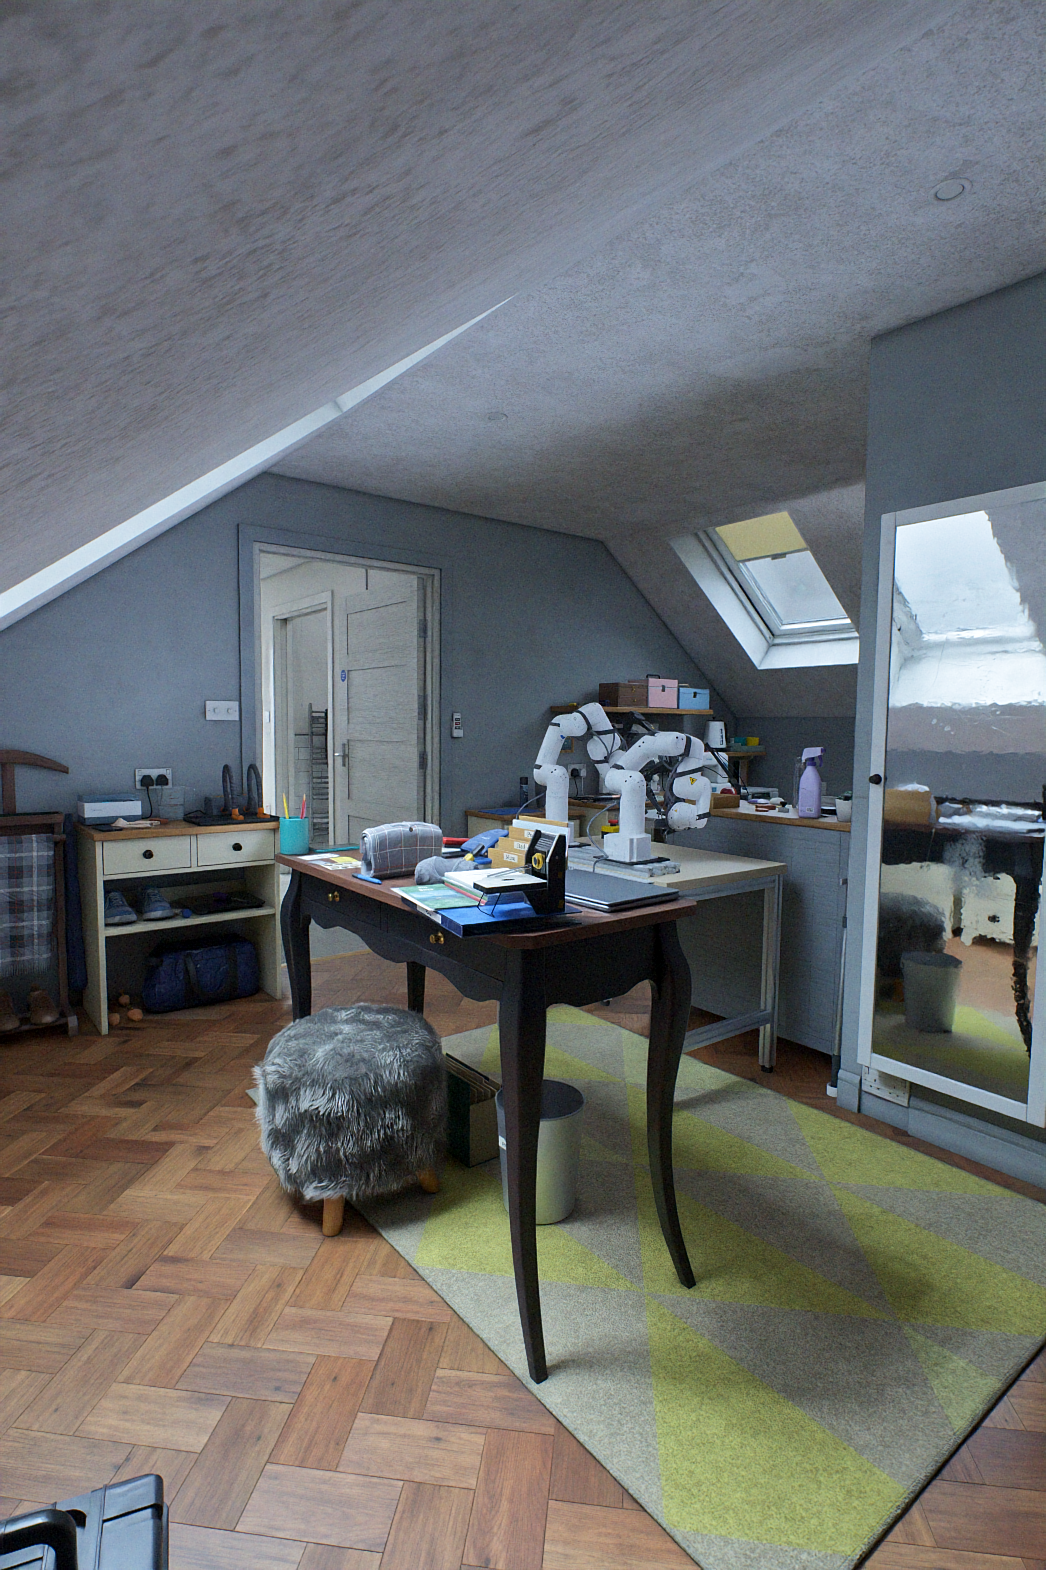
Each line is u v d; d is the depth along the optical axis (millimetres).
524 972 1450
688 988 1698
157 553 3450
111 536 2079
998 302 2106
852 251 1946
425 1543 1168
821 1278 1736
